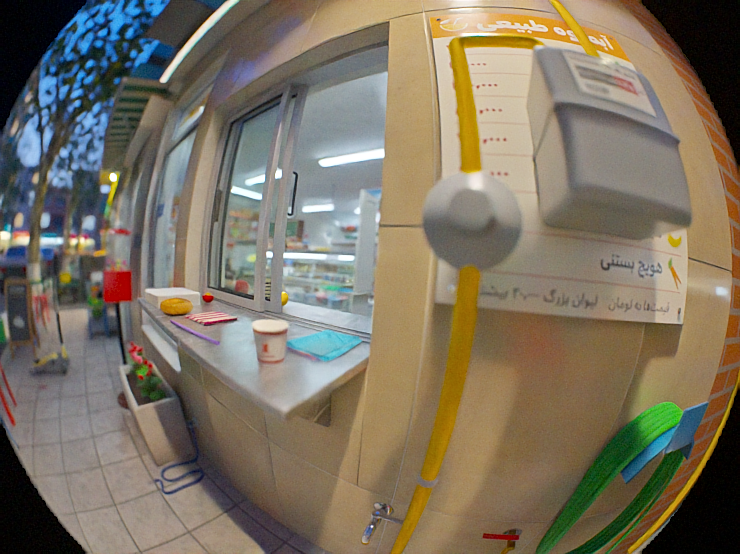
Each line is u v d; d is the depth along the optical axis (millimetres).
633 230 157
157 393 806
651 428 113
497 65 277
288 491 562
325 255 2451
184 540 327
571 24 122
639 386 182
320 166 4063
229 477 776
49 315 1431
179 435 850
